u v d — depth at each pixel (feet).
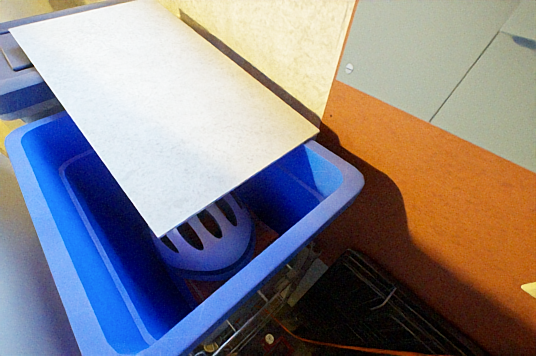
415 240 1.222
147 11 1.522
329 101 1.133
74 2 4.117
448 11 0.458
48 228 0.840
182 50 1.346
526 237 0.826
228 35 1.514
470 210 0.920
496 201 0.833
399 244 1.329
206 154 0.993
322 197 1.205
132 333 0.795
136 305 0.942
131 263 1.258
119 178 0.897
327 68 1.107
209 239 1.046
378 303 1.849
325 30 1.010
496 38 0.431
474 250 1.003
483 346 1.286
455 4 0.446
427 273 1.292
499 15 0.413
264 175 1.522
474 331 1.273
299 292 3.795
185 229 1.534
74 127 1.295
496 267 0.972
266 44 1.312
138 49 1.312
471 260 1.041
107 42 1.317
